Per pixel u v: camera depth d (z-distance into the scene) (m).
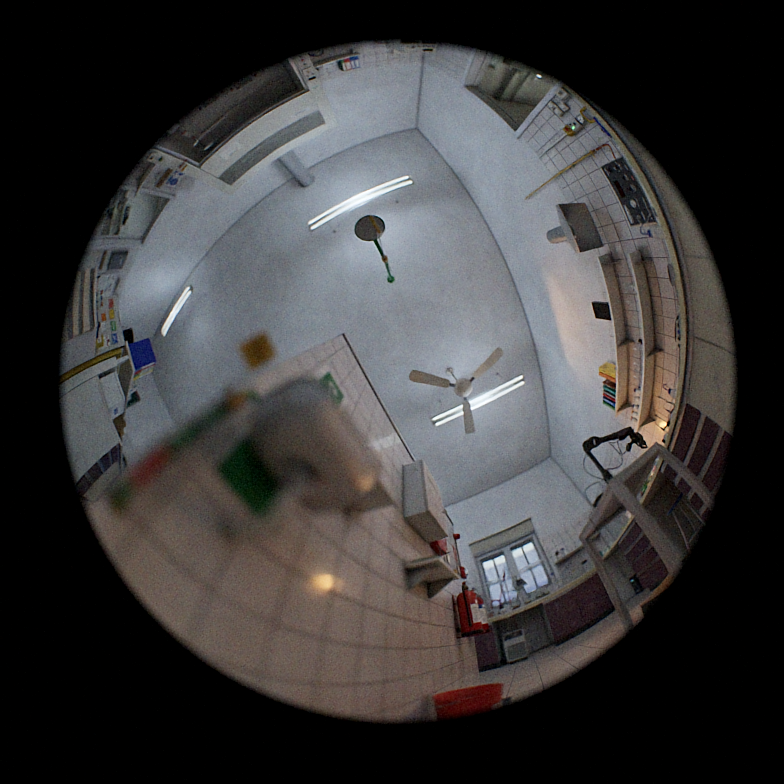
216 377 3.419
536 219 1.578
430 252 2.784
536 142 0.720
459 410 2.972
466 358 3.287
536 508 3.094
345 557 0.482
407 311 3.075
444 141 1.763
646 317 0.745
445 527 1.147
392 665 0.229
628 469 0.492
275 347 3.242
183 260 2.152
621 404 1.356
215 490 0.261
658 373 0.817
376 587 0.496
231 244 2.592
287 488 0.295
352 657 0.196
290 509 0.268
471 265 2.827
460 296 2.987
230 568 0.187
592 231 0.926
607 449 1.818
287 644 0.135
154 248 1.245
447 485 4.130
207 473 0.262
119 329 0.612
